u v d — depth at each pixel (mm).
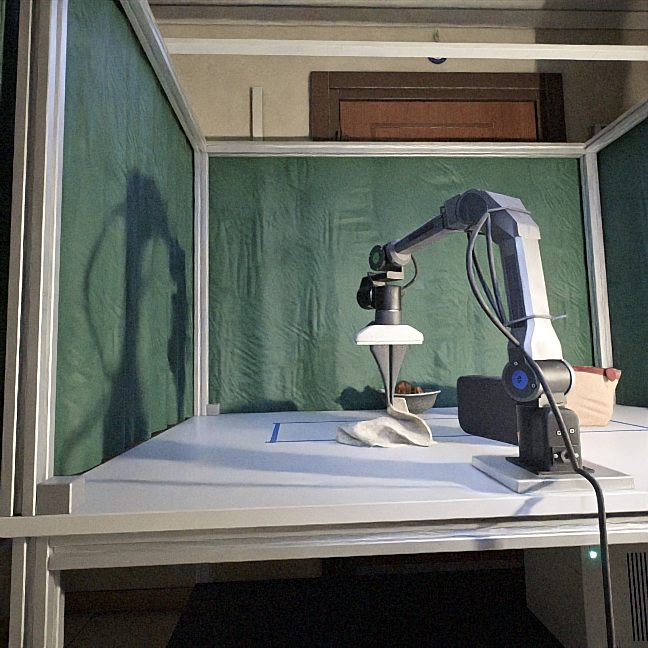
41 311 540
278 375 1558
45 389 555
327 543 544
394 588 1355
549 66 1970
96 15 822
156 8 1872
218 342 1544
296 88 1911
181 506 542
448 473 670
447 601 1277
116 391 876
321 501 550
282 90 1908
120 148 922
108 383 856
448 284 1611
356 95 1907
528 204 1663
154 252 1162
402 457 786
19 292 540
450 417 1300
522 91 1941
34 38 578
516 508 548
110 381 862
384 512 539
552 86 1937
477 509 545
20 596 519
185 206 1436
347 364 1563
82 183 763
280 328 1575
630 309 1495
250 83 1904
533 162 1675
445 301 1604
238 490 605
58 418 692
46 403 554
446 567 1756
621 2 1910
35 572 522
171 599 1699
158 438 1044
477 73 1927
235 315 1566
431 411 1457
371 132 1898
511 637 1106
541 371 613
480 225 648
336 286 1583
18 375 533
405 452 827
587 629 982
